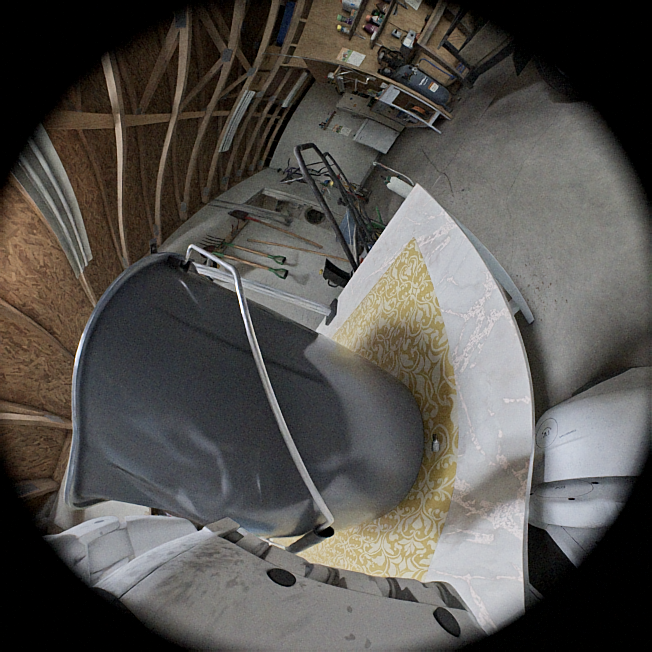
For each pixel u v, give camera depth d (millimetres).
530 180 309
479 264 157
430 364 197
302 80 1316
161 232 1682
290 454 94
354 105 2151
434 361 193
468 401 134
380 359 299
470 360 148
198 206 2421
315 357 143
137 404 64
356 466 108
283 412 104
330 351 161
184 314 106
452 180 1144
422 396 192
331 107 2600
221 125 1634
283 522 80
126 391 62
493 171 618
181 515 56
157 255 116
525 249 521
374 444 121
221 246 2050
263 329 136
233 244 2057
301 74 1128
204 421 81
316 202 3670
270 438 93
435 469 130
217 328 114
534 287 479
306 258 2539
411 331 248
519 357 95
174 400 77
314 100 2381
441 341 192
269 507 78
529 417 65
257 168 3920
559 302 310
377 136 2901
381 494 112
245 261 1924
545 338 391
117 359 64
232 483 74
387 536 114
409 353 239
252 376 106
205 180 2312
